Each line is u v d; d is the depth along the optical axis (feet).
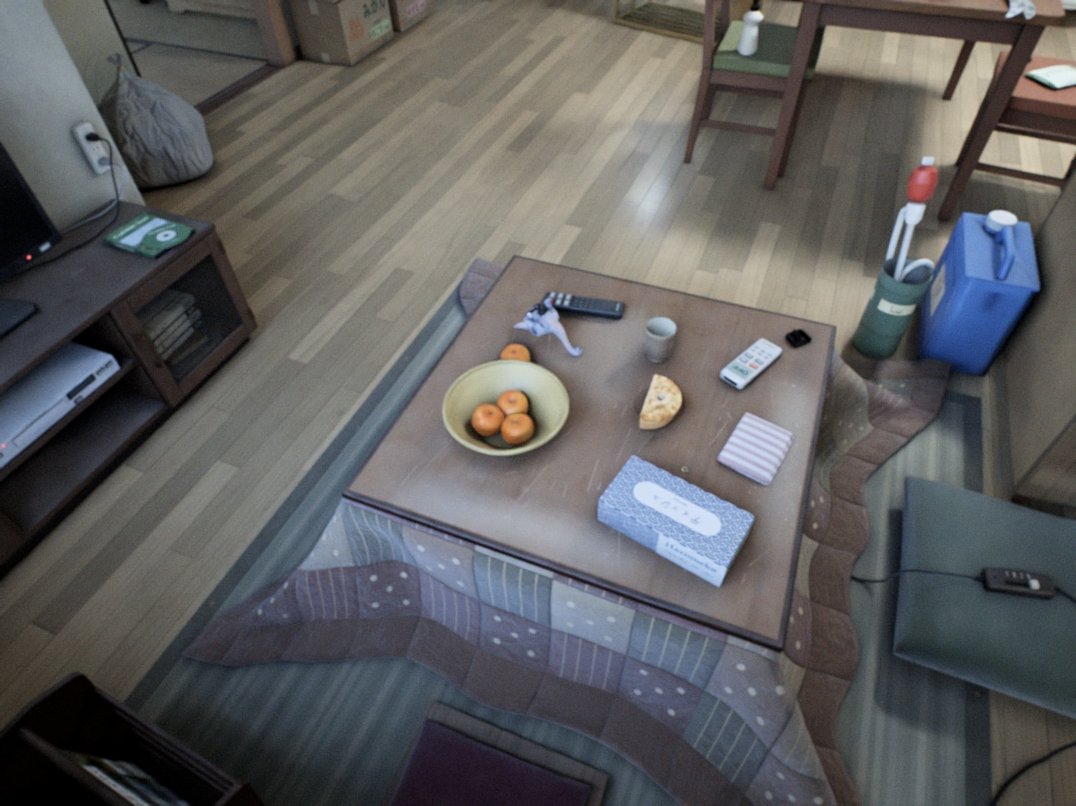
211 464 5.828
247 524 5.402
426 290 7.410
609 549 3.754
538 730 4.283
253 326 6.715
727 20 8.798
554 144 9.635
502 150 9.553
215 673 4.582
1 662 4.682
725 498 3.965
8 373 4.667
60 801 3.773
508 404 4.289
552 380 4.354
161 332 6.100
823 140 9.514
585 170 9.110
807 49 7.368
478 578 4.051
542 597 3.899
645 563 3.690
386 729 4.310
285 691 4.488
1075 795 3.972
